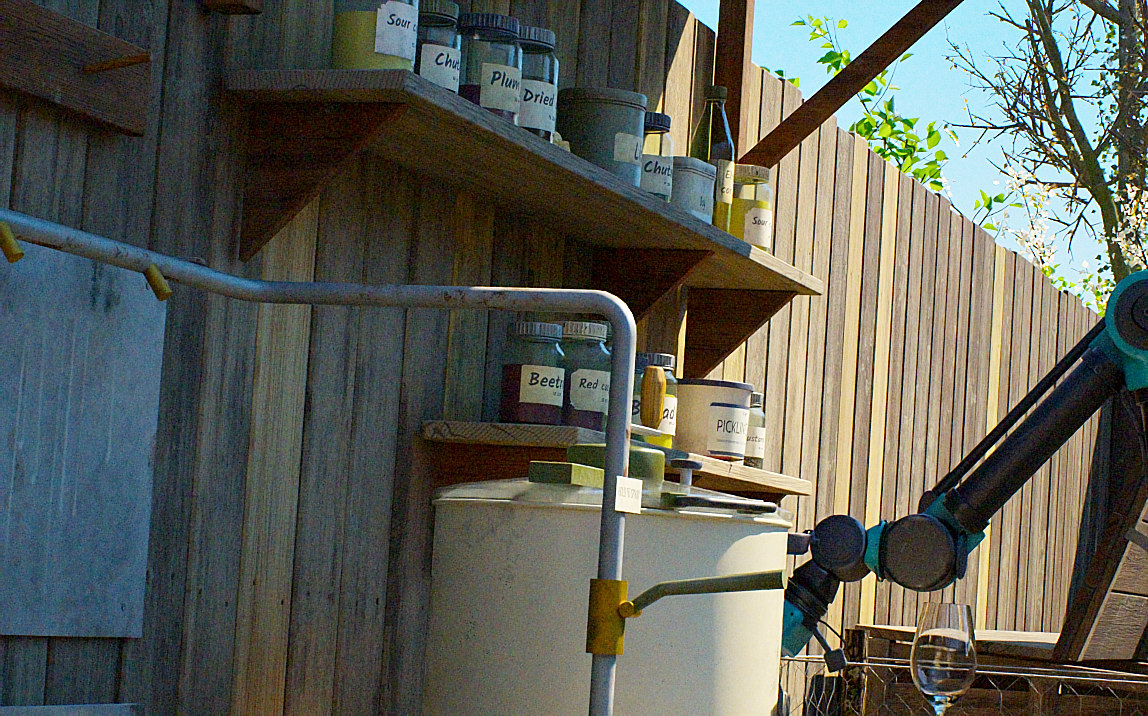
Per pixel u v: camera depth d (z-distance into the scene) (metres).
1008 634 6.016
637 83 3.996
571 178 3.184
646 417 2.927
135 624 2.619
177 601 2.715
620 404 2.471
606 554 2.460
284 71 2.730
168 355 2.682
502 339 3.523
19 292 2.402
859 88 4.258
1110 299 3.305
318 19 2.979
